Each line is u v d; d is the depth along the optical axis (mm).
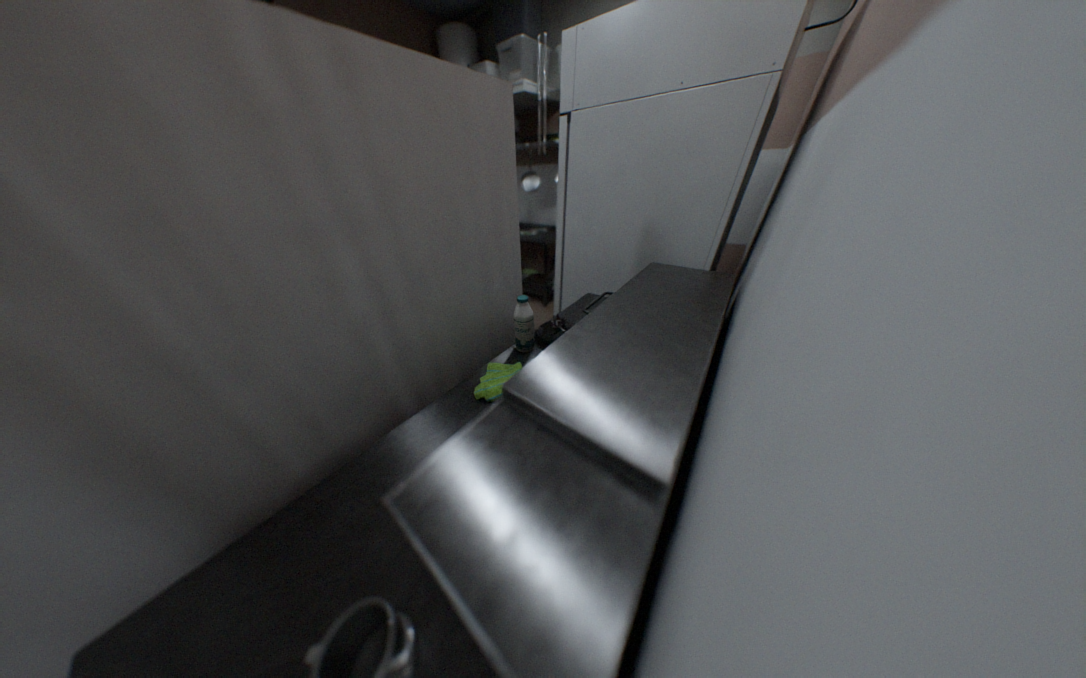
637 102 1091
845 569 86
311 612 435
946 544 63
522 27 2217
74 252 346
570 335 691
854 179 231
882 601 71
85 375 381
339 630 350
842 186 257
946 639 56
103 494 429
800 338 206
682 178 1107
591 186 1360
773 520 140
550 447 447
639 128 1125
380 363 744
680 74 975
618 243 1401
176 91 370
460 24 2737
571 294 1753
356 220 592
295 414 618
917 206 127
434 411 801
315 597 451
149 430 445
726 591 159
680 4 901
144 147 364
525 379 549
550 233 3330
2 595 386
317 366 621
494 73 2533
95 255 359
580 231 1510
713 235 1125
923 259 108
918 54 202
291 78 451
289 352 569
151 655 401
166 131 372
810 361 172
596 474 404
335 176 539
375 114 556
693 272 1071
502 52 2360
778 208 813
